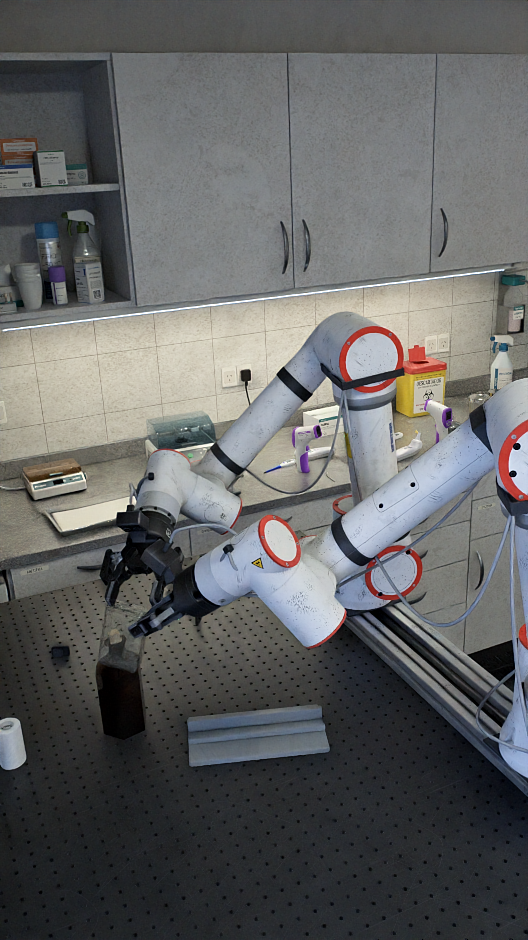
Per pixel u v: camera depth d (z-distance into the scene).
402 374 1.394
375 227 2.505
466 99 2.495
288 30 2.531
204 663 1.629
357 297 2.926
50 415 2.598
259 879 1.135
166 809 1.266
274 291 2.473
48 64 2.082
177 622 1.779
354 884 1.120
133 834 1.222
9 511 2.345
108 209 2.323
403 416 3.009
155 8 2.353
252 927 1.065
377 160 2.436
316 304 2.867
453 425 2.837
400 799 1.263
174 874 1.150
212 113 2.191
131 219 2.191
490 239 2.697
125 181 2.154
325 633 1.106
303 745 1.371
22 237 2.389
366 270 2.540
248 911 1.088
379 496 1.151
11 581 2.135
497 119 2.563
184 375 2.745
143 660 1.649
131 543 1.374
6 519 2.292
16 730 1.351
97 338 2.582
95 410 2.655
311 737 1.389
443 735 1.396
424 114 2.452
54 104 2.312
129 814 1.260
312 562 1.175
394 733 1.407
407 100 2.415
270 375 2.881
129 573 1.360
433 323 3.100
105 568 1.348
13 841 1.220
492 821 1.213
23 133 2.303
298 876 1.137
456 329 3.154
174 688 1.557
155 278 2.270
